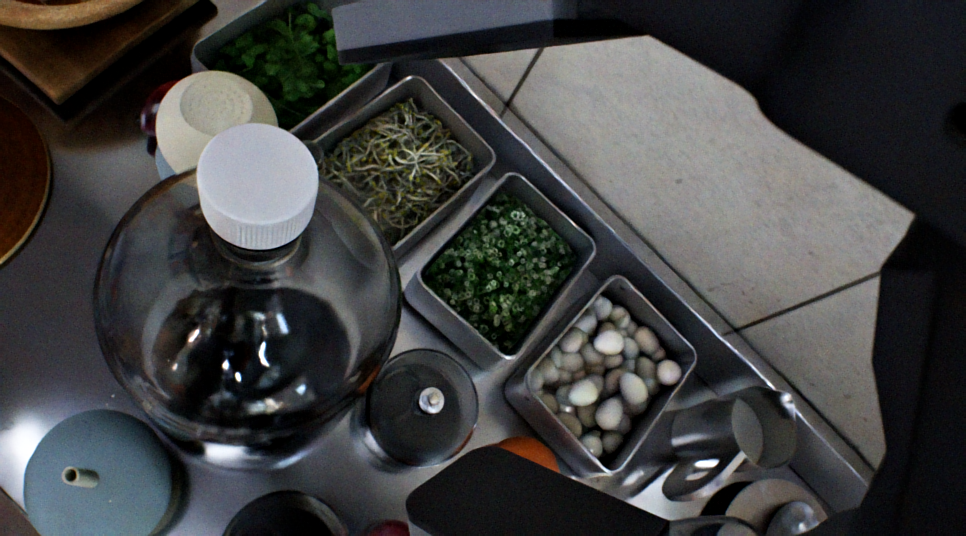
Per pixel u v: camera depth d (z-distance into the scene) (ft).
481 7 0.206
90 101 1.710
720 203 1.689
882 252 1.475
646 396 1.803
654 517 0.310
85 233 1.595
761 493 1.977
